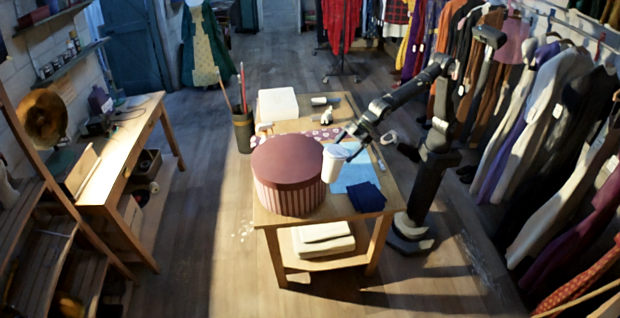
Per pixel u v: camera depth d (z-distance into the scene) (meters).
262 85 4.069
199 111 3.519
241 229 2.115
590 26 1.198
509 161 1.573
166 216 2.179
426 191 1.696
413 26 2.632
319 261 1.678
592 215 0.968
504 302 1.540
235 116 2.522
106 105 1.795
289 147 1.271
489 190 1.905
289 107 1.823
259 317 1.575
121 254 1.637
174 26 3.738
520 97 1.510
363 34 4.579
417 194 1.758
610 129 0.884
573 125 1.056
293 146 1.277
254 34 6.361
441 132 1.441
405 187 2.466
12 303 0.682
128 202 1.696
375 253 1.593
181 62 4.130
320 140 1.670
